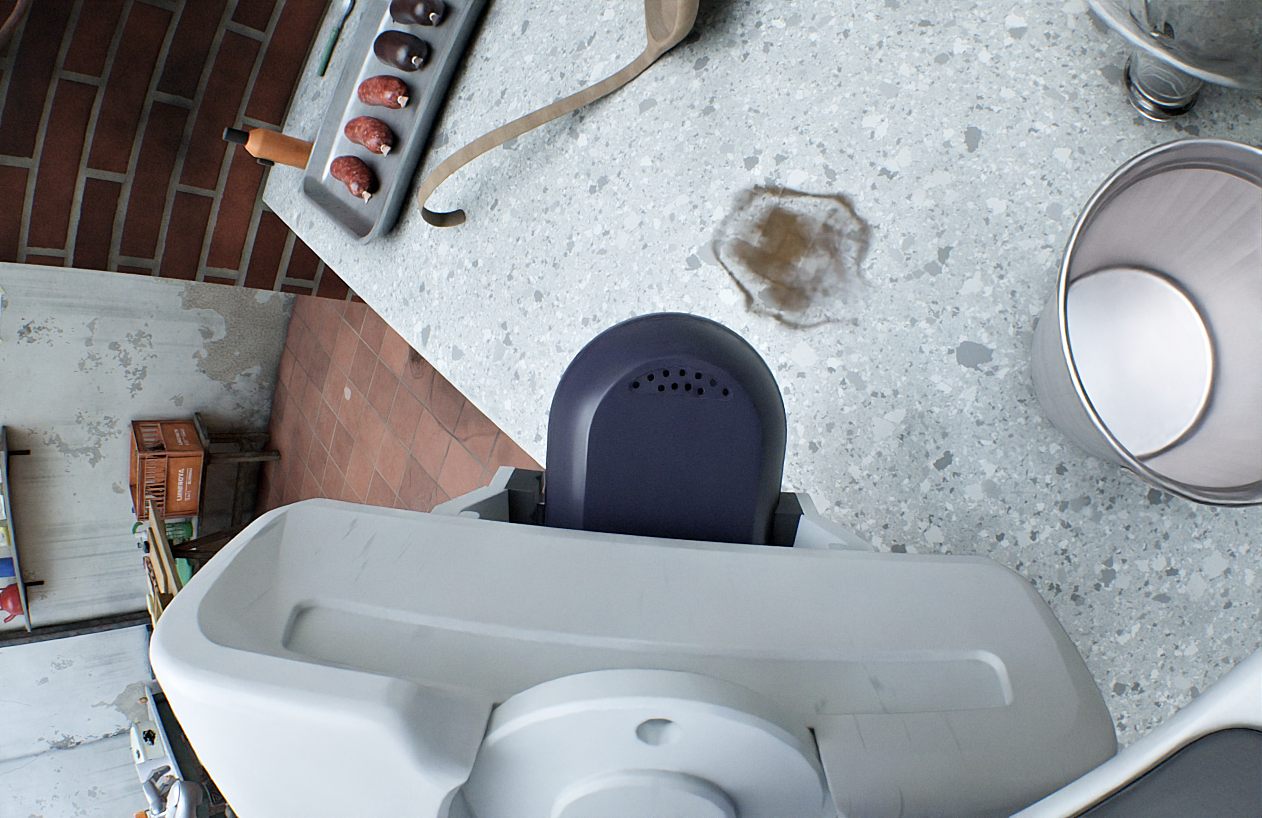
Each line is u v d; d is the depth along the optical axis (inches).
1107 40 8.22
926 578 4.95
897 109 10.96
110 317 77.23
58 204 21.65
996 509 10.20
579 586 4.56
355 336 90.14
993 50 9.64
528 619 4.14
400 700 2.80
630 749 3.04
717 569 4.92
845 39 11.47
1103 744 3.08
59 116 19.29
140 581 104.19
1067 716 3.32
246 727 2.74
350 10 25.64
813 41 11.91
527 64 17.31
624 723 2.94
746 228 13.12
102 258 25.32
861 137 11.47
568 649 4.02
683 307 14.17
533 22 17.19
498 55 18.17
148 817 96.05
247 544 4.22
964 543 10.56
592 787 3.08
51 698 91.99
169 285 83.69
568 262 16.27
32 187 19.91
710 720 2.92
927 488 11.00
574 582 4.60
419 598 4.19
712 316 13.72
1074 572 9.30
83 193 22.59
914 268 11.02
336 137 24.67
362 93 21.32
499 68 18.11
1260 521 7.16
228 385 102.93
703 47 13.59
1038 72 9.17
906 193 11.01
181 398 95.69
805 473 12.50
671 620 4.28
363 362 88.50
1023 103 9.44
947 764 3.05
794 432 12.63
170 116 24.44
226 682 2.72
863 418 11.75
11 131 17.38
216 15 23.10
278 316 104.60
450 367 19.41
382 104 20.82
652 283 14.67
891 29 10.84
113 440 87.15
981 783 2.91
